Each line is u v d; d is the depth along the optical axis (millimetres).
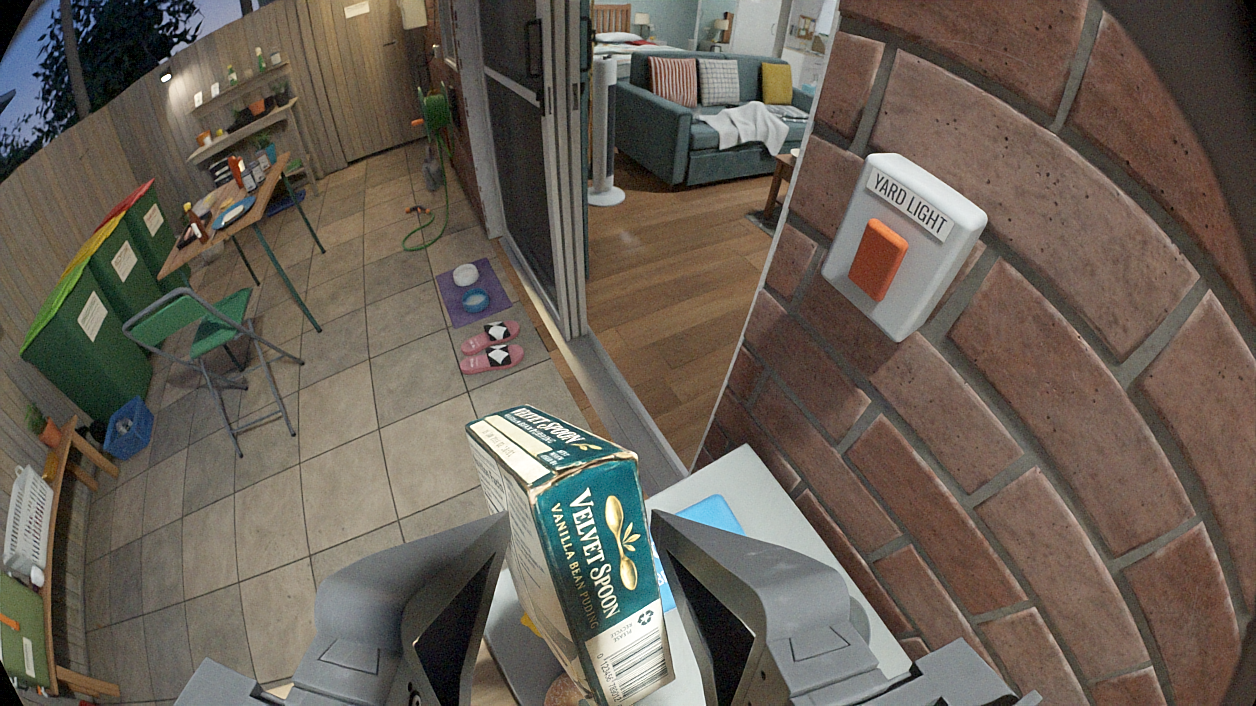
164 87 1227
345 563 1032
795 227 333
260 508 1077
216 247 2055
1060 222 136
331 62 2209
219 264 2048
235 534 985
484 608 97
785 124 2663
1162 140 58
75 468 650
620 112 2646
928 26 150
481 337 1663
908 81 183
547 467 108
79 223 804
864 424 340
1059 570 168
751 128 2490
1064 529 166
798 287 359
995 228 176
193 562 849
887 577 354
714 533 104
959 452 249
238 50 1565
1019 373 189
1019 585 205
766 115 2532
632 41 4336
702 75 2585
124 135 1133
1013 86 126
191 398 1315
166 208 1877
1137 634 89
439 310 1790
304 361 1542
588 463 109
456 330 1714
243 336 1610
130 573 667
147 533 825
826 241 309
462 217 2322
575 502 103
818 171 283
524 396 1519
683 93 2548
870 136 230
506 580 377
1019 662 196
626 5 4329
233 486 1102
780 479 493
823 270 269
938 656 51
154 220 1411
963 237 167
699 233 2303
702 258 2143
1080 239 127
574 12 779
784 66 2838
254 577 909
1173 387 85
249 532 1007
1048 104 112
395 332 1688
